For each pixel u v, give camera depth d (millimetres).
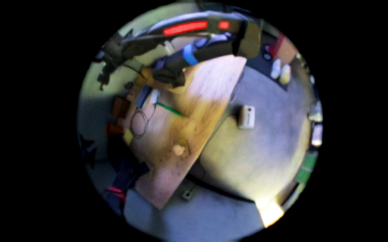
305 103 675
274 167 797
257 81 964
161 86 377
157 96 345
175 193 602
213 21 70
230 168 948
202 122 320
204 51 160
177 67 216
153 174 345
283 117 836
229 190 907
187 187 765
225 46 139
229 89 310
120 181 151
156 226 178
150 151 357
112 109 324
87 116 175
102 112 298
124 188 131
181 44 228
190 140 323
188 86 341
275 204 600
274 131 862
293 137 753
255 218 363
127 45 80
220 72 324
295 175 602
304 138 655
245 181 878
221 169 969
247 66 1009
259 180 829
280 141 821
